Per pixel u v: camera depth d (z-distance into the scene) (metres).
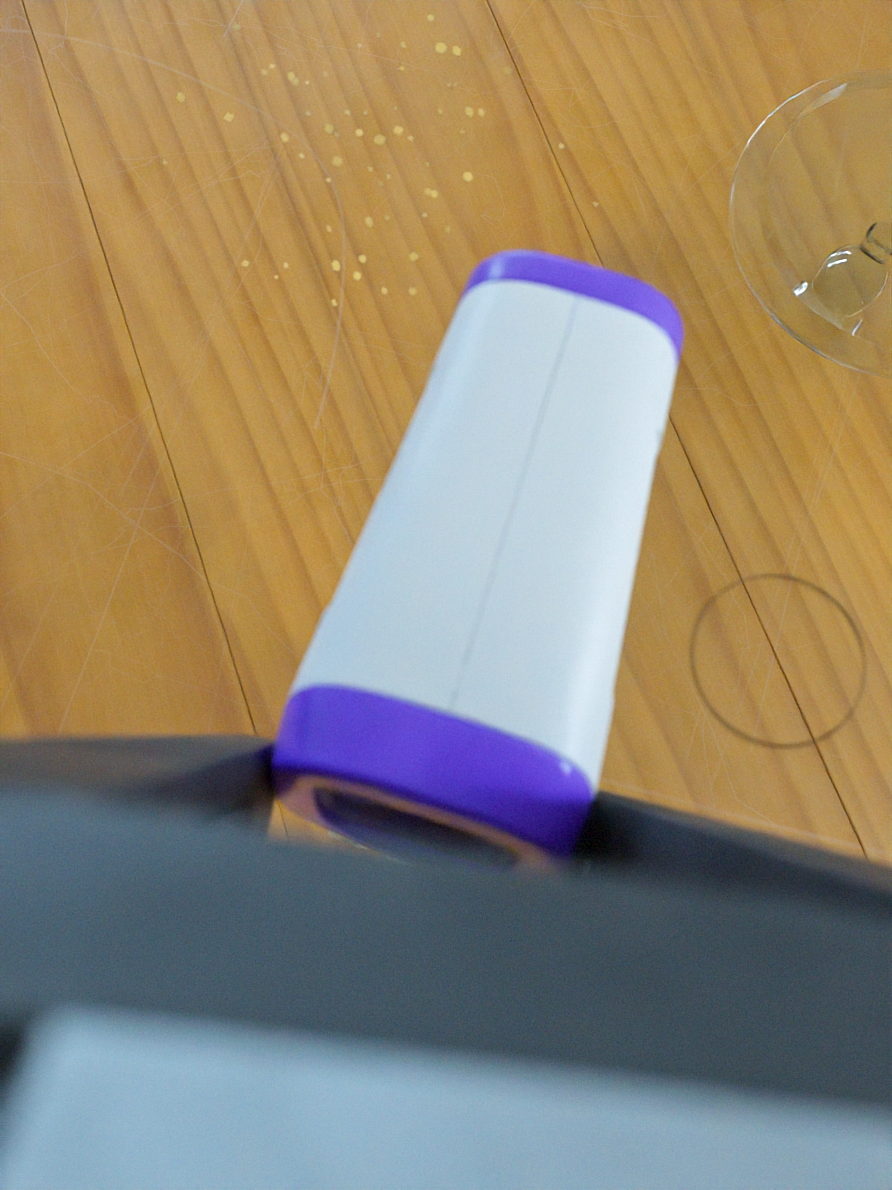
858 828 0.230
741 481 0.250
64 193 0.266
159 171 0.268
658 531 0.246
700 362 0.258
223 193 0.267
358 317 0.259
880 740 0.235
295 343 0.257
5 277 0.260
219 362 0.255
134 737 0.081
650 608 0.241
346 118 0.273
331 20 0.281
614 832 0.100
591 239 0.266
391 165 0.270
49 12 0.279
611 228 0.267
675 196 0.269
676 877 0.080
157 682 0.235
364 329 0.258
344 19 0.281
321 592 0.241
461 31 0.281
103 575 0.241
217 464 0.248
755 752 0.234
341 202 0.267
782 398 0.256
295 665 0.236
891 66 0.280
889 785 0.232
